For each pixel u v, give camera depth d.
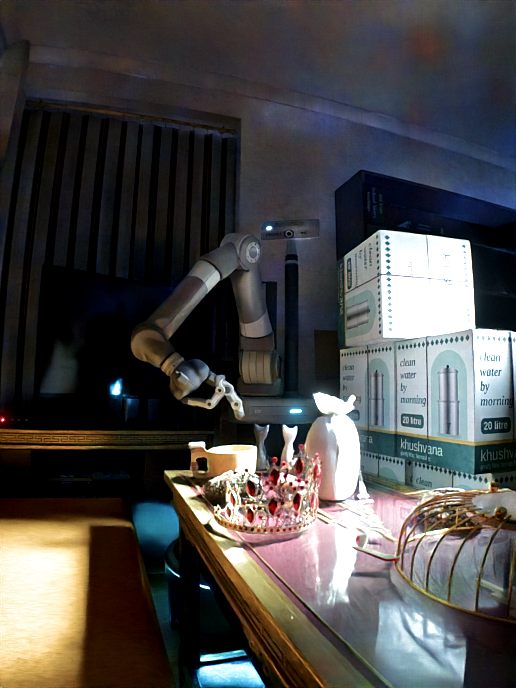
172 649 1.223
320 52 2.373
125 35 2.236
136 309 1.975
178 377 0.995
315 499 0.620
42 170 2.329
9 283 2.209
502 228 3.193
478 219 3.105
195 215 2.587
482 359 0.902
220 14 2.101
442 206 2.922
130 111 2.565
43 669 0.470
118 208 2.440
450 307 1.128
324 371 2.296
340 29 2.180
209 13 2.094
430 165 3.135
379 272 1.115
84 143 2.393
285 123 2.777
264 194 2.675
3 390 2.140
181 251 2.524
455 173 3.211
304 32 2.219
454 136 3.151
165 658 0.557
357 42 2.270
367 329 1.179
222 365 1.531
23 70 2.207
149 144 2.520
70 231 2.334
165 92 2.542
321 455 0.776
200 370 1.061
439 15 2.003
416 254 1.127
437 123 3.003
